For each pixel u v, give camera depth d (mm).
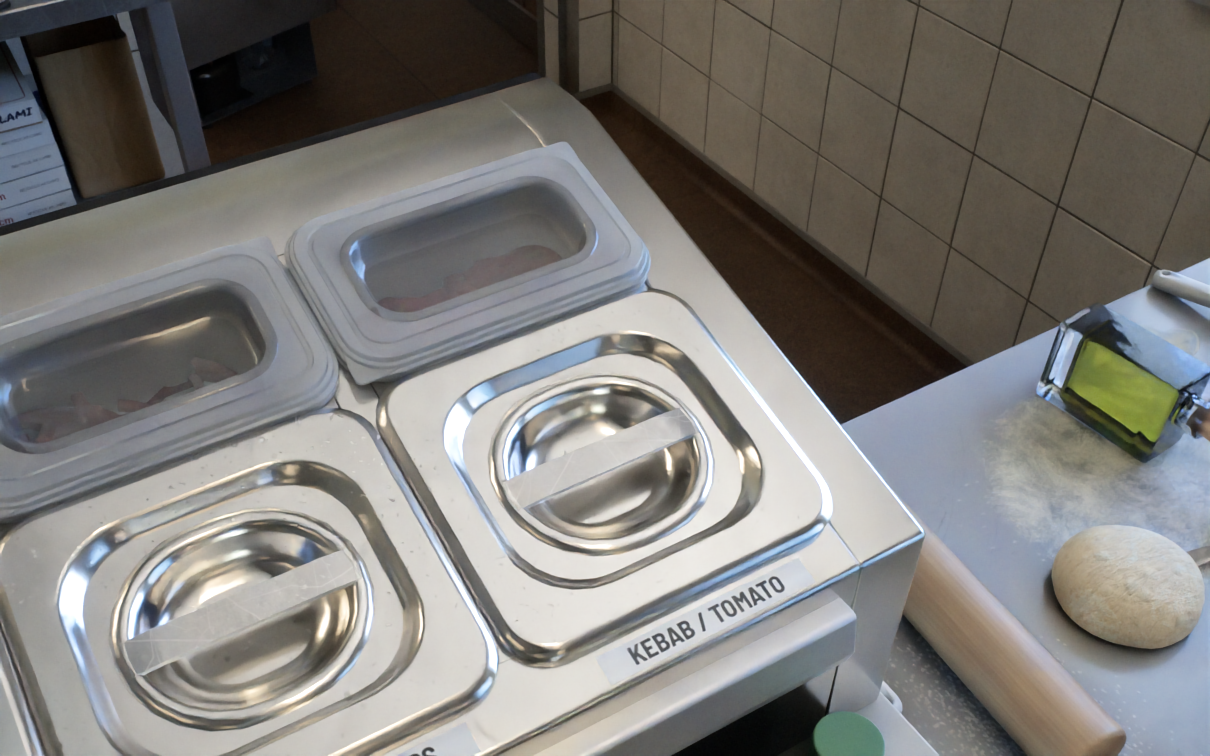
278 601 507
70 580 500
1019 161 2090
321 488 543
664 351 602
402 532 527
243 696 501
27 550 503
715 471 571
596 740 507
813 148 2574
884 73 2302
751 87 2687
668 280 636
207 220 627
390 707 482
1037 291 2164
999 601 885
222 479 532
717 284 638
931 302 2424
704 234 2856
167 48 1889
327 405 569
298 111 3313
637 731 511
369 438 552
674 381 598
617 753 511
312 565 518
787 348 2550
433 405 565
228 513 532
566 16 3020
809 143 2580
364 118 3279
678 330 606
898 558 566
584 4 3028
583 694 503
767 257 2785
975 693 862
